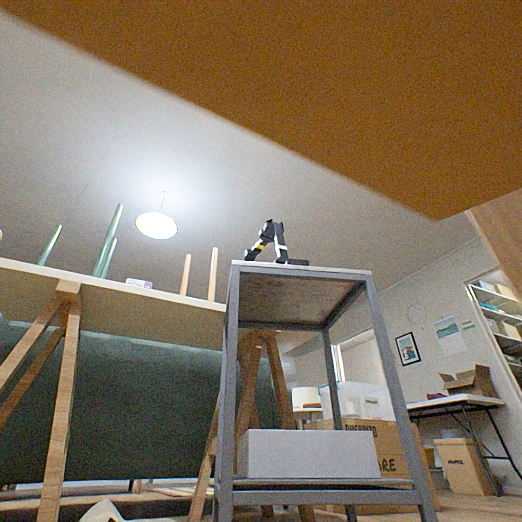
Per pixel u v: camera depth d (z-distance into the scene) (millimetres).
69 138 2600
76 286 1077
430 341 3926
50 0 128
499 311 4093
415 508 1471
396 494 657
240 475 850
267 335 1397
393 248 3921
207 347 1674
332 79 145
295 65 141
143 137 2596
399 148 180
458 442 2791
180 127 2521
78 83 2229
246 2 119
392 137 173
